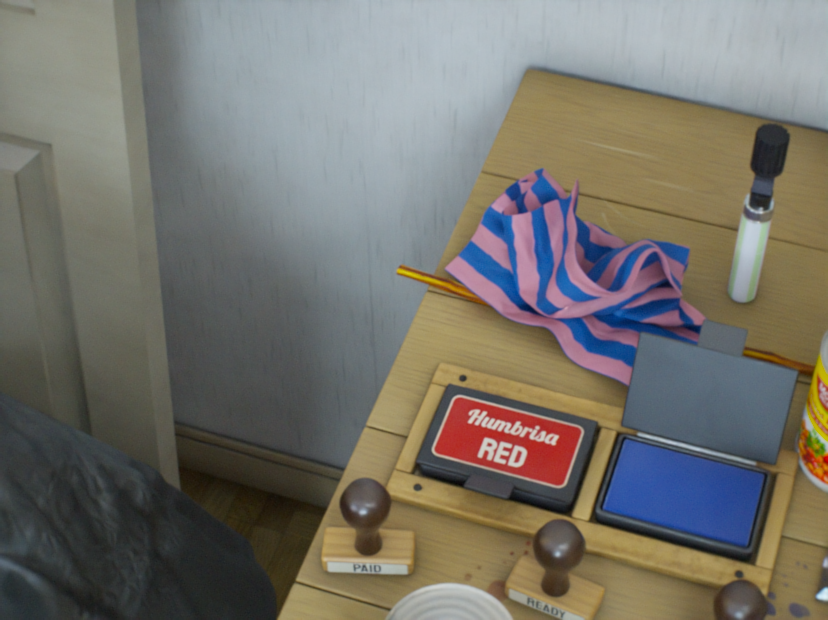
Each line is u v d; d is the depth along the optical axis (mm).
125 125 1268
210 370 1832
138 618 1086
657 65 1299
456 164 1460
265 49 1434
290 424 1858
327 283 1647
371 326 1674
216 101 1504
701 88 1301
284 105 1478
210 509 1955
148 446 1505
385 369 1720
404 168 1486
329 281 1643
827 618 989
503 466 1048
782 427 1038
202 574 1152
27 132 1306
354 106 1449
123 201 1318
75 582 1040
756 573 1003
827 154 1263
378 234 1565
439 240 1542
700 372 1043
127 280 1375
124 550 1076
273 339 1748
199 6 1422
